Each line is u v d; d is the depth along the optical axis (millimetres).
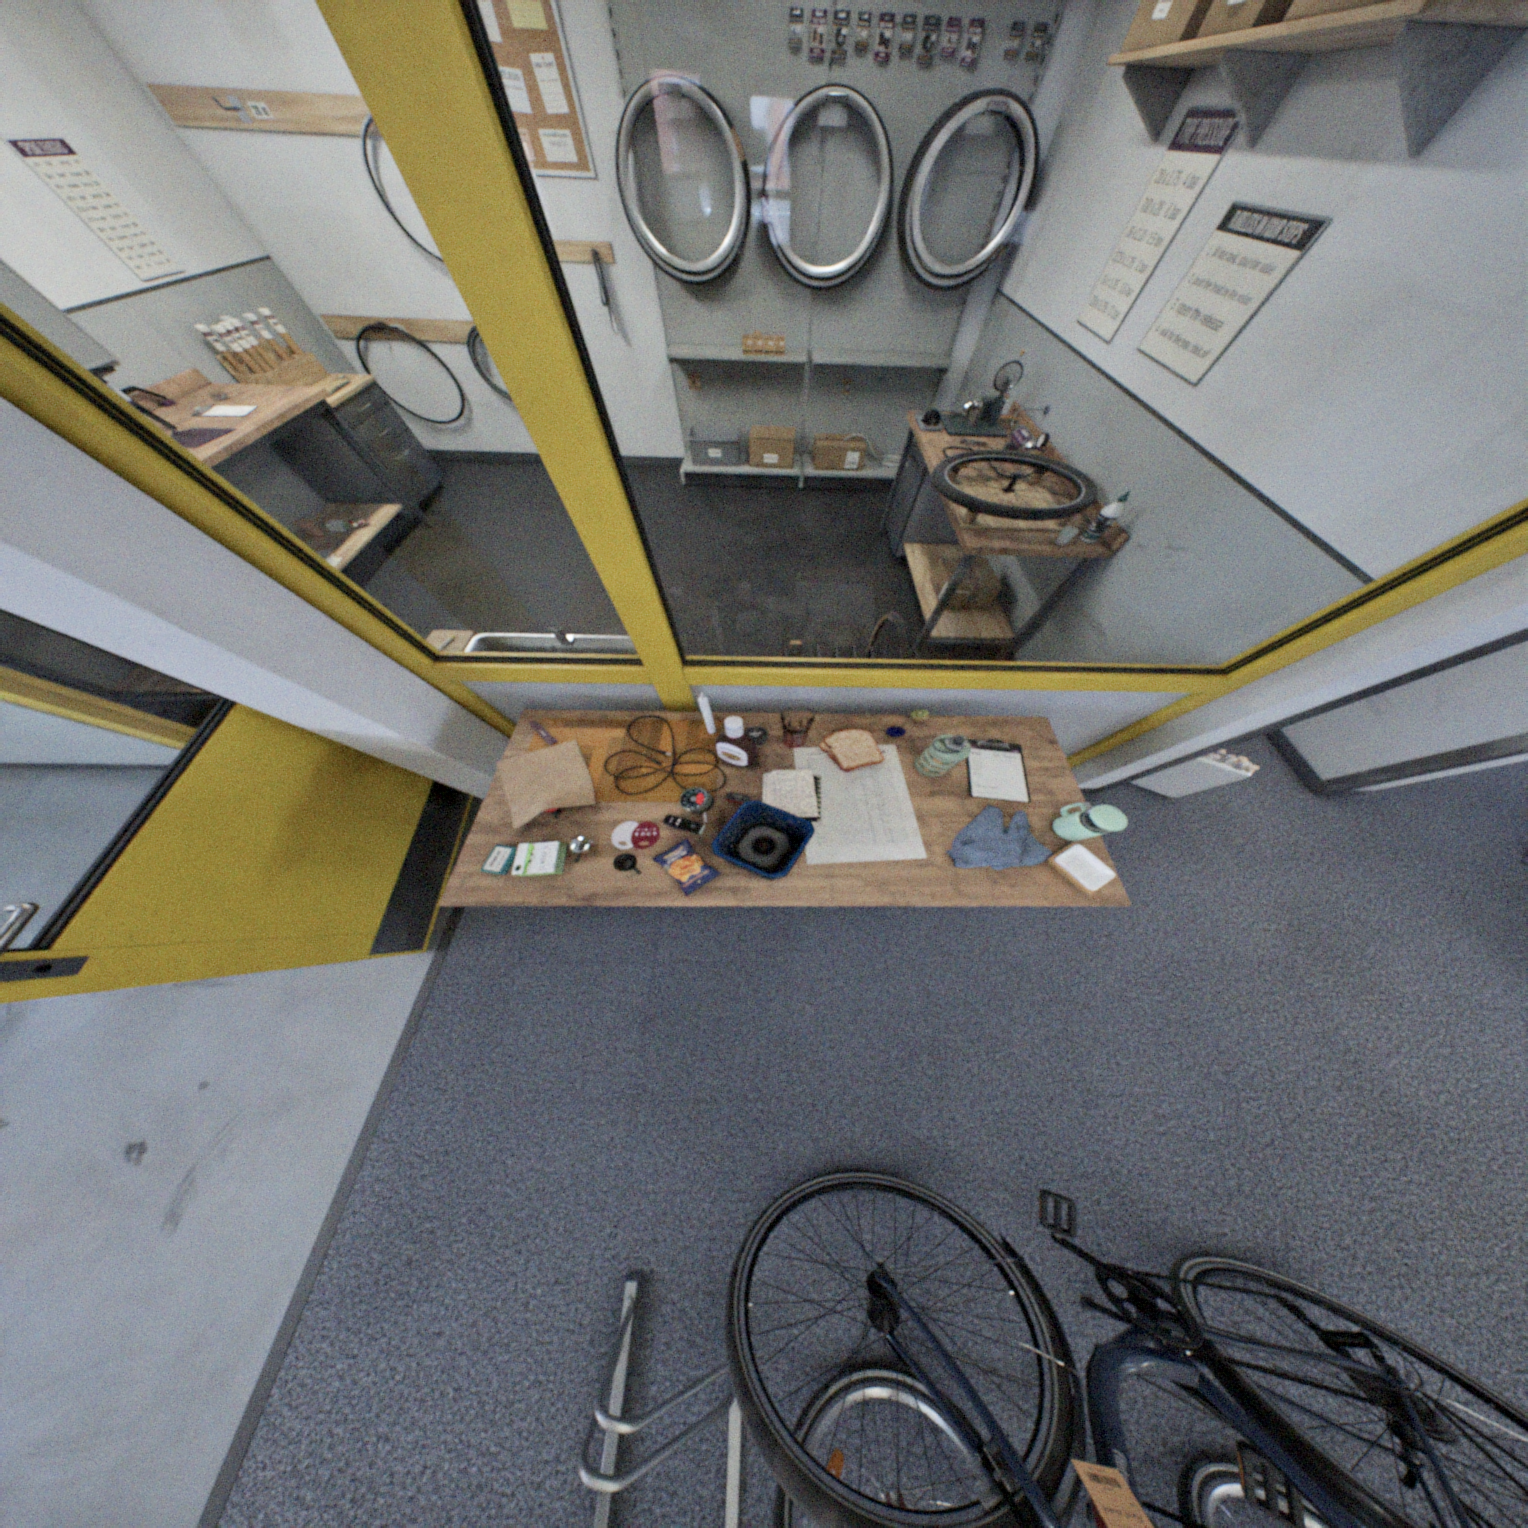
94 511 602
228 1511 920
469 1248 1142
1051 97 2036
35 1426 971
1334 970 1596
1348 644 1008
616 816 1046
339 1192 1192
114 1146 1230
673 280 2607
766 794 1075
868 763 1120
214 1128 1258
